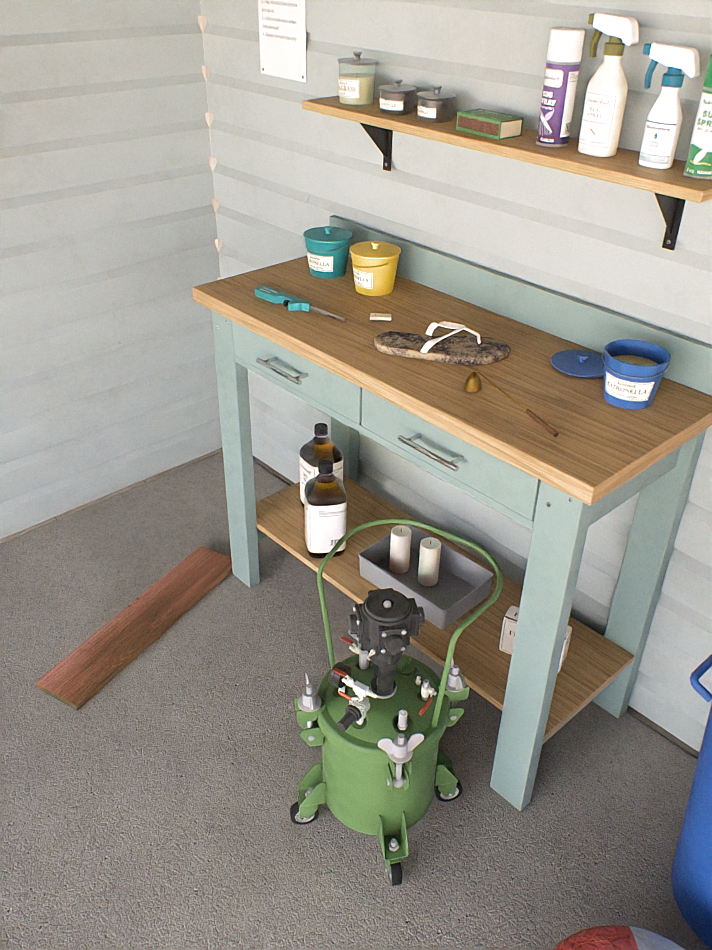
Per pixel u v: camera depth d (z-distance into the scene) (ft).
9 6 6.669
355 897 5.584
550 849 5.901
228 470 7.583
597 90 4.831
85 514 9.093
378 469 8.291
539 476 4.661
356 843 5.911
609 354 5.051
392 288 6.678
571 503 4.691
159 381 9.179
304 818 5.944
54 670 7.118
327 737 5.319
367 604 5.033
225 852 5.836
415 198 6.637
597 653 6.498
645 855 5.876
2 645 7.444
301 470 7.798
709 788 4.893
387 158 6.668
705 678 6.246
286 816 6.079
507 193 6.038
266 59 7.313
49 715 6.804
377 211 7.078
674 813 6.159
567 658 6.448
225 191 8.501
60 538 8.736
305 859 5.803
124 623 7.608
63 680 7.029
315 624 7.740
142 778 6.324
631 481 5.188
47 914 5.451
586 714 6.917
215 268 9.056
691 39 4.687
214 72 8.021
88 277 8.141
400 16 6.104
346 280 6.879
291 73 7.145
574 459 4.639
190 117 8.183
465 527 7.688
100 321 8.397
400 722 5.242
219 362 7.002
